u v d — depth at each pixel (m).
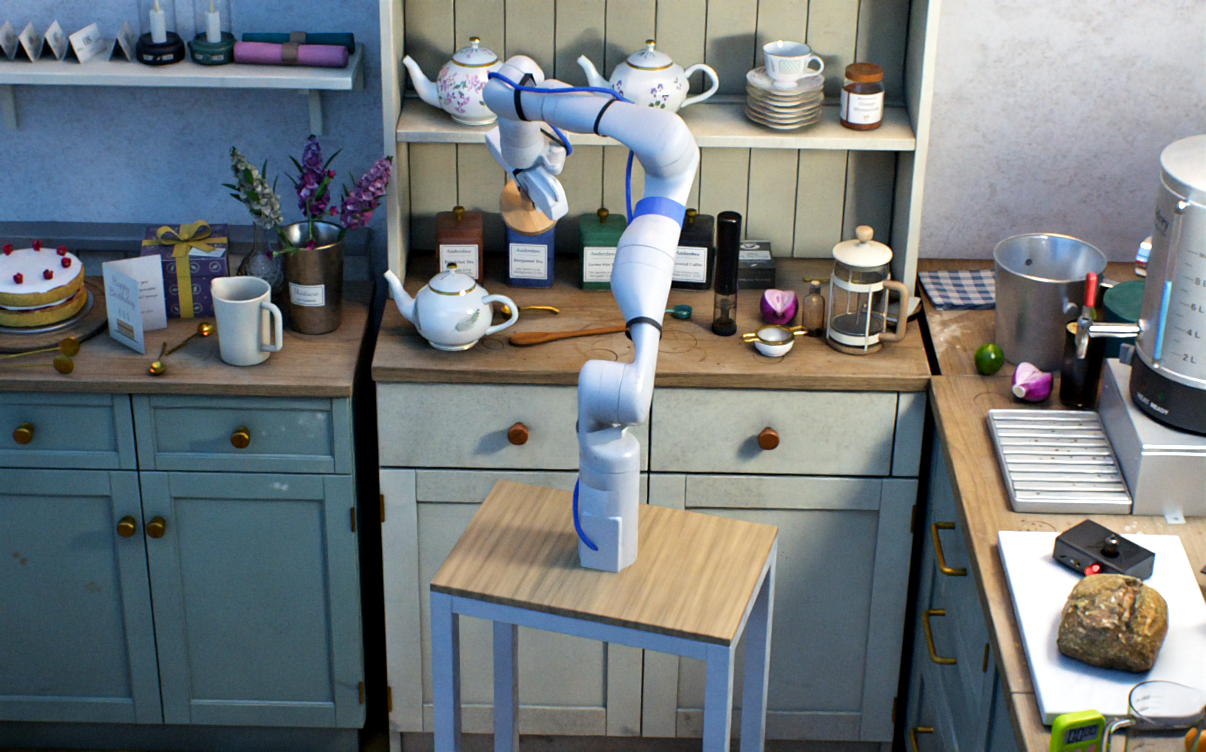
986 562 3.248
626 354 3.827
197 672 4.116
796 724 4.148
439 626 3.293
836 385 3.778
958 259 4.188
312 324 3.934
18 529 3.971
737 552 3.342
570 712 4.146
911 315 3.923
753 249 4.115
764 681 3.514
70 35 4.018
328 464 3.882
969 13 3.959
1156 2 3.942
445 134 3.856
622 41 3.984
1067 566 3.192
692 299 4.023
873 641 4.051
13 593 4.039
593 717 4.150
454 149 4.094
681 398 3.813
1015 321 3.759
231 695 4.140
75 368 3.825
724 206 4.137
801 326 3.856
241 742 4.247
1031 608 3.095
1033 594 3.126
